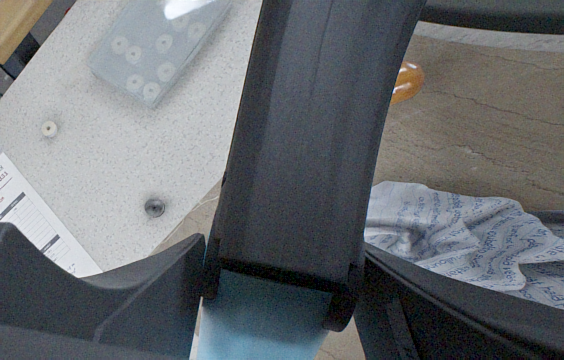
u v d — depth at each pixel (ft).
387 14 0.342
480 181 1.244
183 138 1.552
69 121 1.744
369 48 0.337
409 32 0.346
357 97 0.330
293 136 0.338
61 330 0.173
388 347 0.297
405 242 1.167
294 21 0.365
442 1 1.565
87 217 1.652
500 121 1.256
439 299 0.232
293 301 0.329
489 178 1.241
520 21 1.523
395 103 1.269
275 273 0.338
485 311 0.217
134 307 0.247
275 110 0.349
